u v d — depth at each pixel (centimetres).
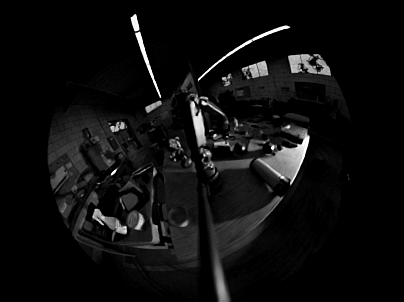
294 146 41.6
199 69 294.6
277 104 184.0
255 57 159.5
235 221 25.1
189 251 17.8
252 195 31.9
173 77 331.1
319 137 82.8
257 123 98.8
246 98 366.4
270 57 110.9
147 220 31.7
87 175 79.6
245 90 336.9
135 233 24.8
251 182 37.7
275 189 24.8
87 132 83.5
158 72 219.6
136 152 470.3
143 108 548.2
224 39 85.2
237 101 409.6
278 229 42.3
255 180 37.7
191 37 70.5
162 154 228.7
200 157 31.4
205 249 5.8
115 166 41.8
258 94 286.0
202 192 22.9
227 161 57.2
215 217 29.3
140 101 429.8
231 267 27.6
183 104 23.2
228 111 523.2
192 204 37.7
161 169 213.9
